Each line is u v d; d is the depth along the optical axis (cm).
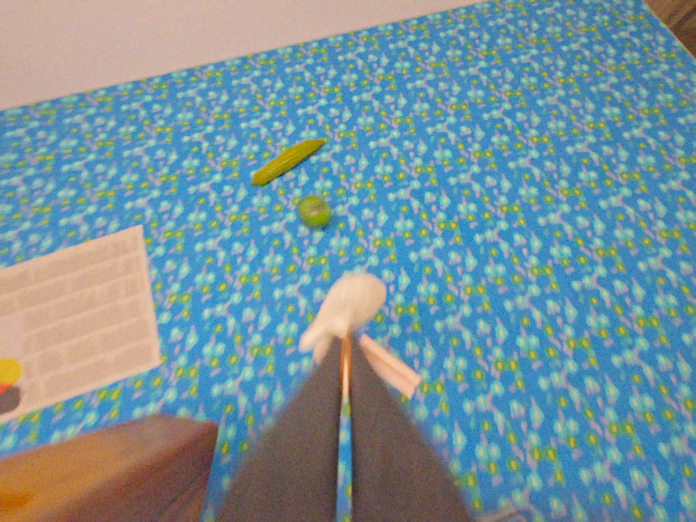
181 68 72.6
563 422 46.7
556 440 46.0
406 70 70.6
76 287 55.8
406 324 52.1
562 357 49.7
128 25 61.4
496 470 44.9
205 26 65.4
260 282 55.2
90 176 63.6
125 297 55.0
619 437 45.8
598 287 53.2
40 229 59.9
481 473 44.9
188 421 46.2
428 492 5.2
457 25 74.8
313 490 5.2
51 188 62.9
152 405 49.1
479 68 70.2
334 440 6.8
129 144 66.0
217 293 54.8
